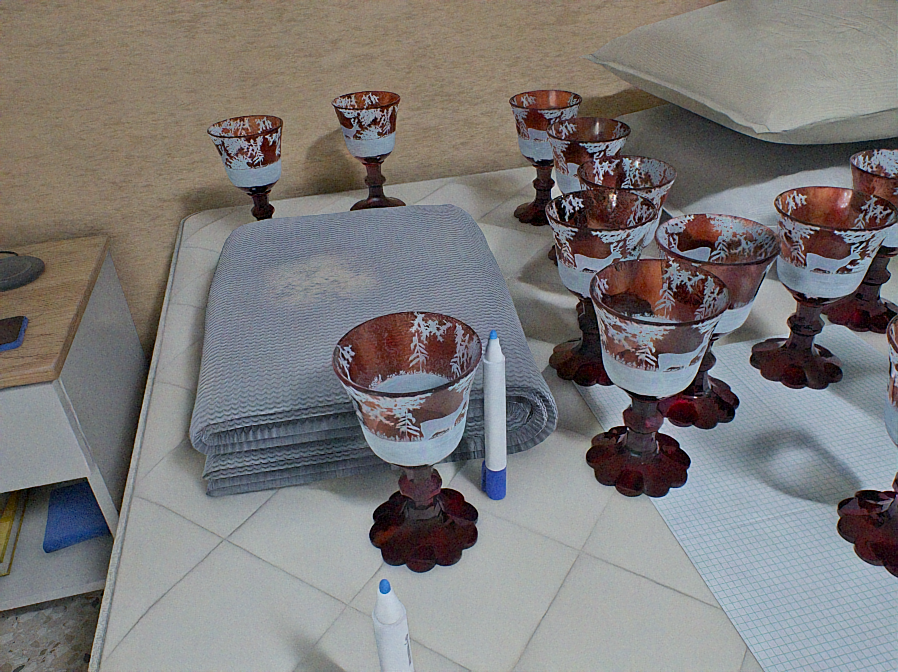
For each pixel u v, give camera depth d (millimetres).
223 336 610
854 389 640
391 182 1200
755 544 501
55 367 813
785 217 583
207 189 1135
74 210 1105
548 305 794
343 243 752
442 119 1165
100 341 1012
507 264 883
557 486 559
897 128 746
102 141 1063
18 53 980
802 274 597
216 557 517
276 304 651
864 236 555
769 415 617
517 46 1132
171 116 1067
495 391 492
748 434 598
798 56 736
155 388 715
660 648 439
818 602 460
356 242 753
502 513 539
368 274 693
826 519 517
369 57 1089
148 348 1254
